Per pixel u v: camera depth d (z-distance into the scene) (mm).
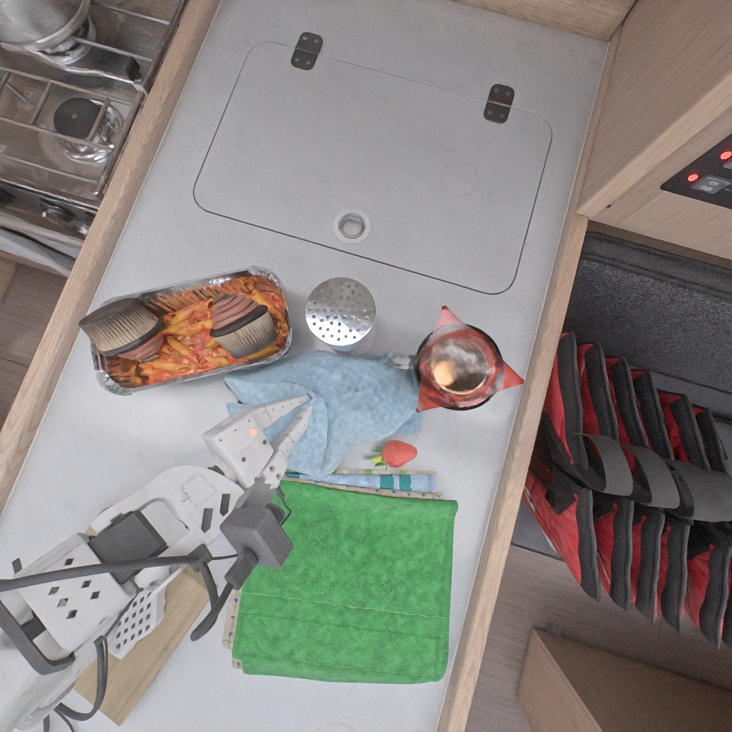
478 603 317
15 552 339
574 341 334
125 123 390
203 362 337
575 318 545
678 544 313
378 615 306
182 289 317
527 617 1162
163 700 323
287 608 306
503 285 376
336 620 305
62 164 444
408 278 377
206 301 335
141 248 380
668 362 597
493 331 369
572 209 373
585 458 292
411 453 324
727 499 249
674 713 940
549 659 1034
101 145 409
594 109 398
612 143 331
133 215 385
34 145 448
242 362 313
